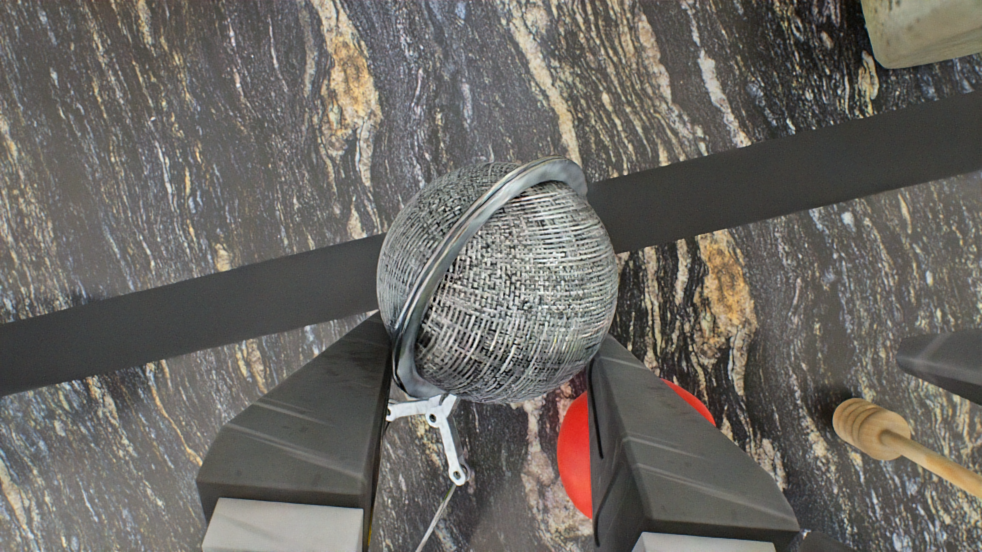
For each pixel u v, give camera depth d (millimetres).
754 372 294
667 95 292
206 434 310
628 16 291
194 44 303
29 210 310
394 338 117
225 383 308
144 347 310
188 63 303
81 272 310
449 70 297
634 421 128
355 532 102
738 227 292
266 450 107
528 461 302
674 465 117
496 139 297
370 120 300
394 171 300
